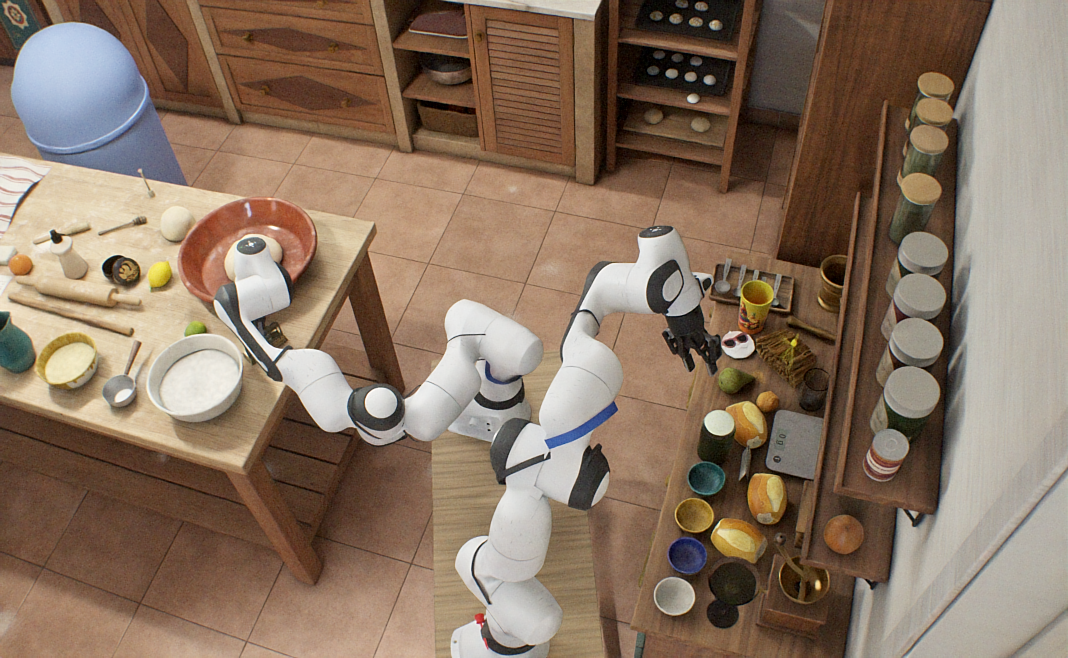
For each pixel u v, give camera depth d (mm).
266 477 2462
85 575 2992
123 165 3272
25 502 3161
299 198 3981
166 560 3018
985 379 1309
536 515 1612
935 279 1583
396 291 3652
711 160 3783
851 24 1922
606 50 3582
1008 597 1142
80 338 2428
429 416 2061
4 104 4511
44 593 2957
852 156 2201
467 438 2433
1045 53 1315
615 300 1794
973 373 1387
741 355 2320
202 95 4209
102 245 2709
